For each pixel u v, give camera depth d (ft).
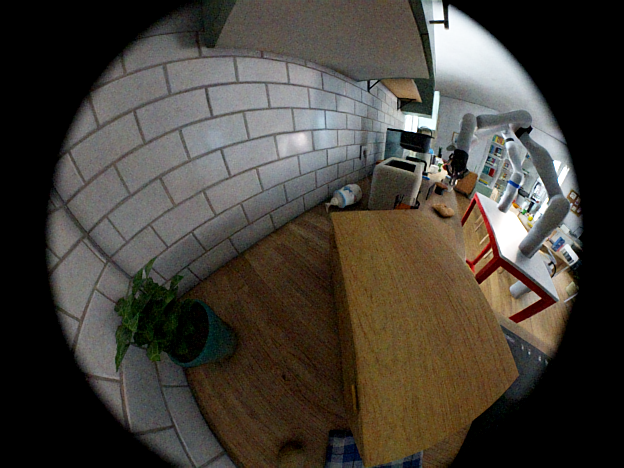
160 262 0.692
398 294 0.424
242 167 0.953
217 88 0.477
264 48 0.426
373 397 0.201
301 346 0.691
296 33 0.317
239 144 0.838
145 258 0.580
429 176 2.951
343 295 0.512
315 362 0.613
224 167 0.845
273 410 0.387
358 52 0.526
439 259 0.499
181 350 0.284
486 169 5.589
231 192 0.982
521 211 2.347
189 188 0.713
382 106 1.938
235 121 0.716
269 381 0.523
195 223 0.849
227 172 0.887
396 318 0.363
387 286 0.455
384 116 2.177
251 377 0.531
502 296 2.176
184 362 0.333
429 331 0.300
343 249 0.613
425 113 2.238
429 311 0.349
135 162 0.344
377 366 0.266
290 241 1.397
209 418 0.263
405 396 0.178
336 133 1.503
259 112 0.794
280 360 0.625
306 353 0.657
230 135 0.751
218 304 0.903
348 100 1.322
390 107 2.185
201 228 0.903
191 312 0.535
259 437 0.242
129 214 0.416
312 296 0.946
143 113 0.239
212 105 0.533
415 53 0.340
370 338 0.333
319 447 0.215
